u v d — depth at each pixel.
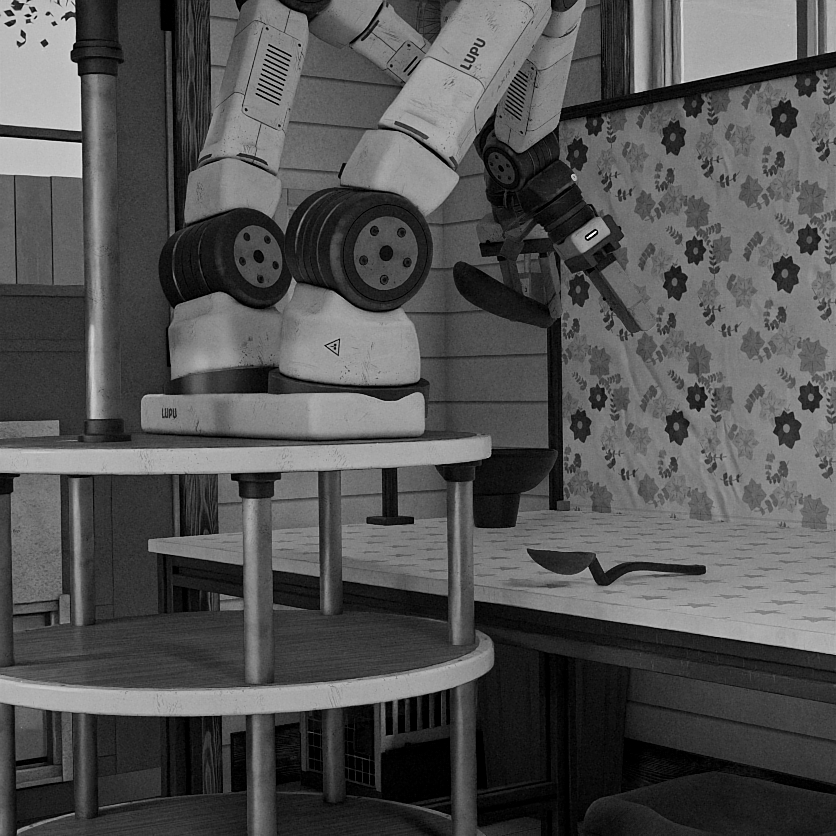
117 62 1.806
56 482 3.799
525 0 1.819
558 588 2.011
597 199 3.130
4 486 1.749
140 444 1.703
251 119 2.076
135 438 1.902
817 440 2.731
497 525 2.842
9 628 1.758
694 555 2.362
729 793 3.574
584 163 3.156
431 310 4.446
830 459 2.710
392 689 1.668
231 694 1.607
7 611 1.755
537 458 2.793
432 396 4.450
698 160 2.925
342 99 4.275
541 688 3.198
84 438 1.794
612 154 3.096
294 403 1.733
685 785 3.527
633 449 3.070
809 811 3.420
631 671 3.953
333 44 2.240
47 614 3.826
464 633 1.857
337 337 1.738
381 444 1.661
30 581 3.764
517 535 2.707
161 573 2.726
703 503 2.934
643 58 3.916
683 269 2.960
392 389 1.750
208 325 1.980
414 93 1.791
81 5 1.789
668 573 2.149
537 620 1.987
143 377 3.951
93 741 2.058
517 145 2.128
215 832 1.986
